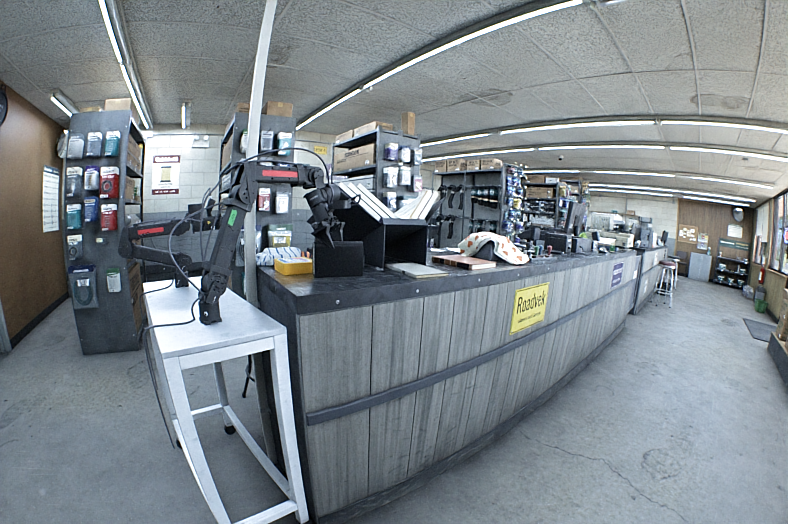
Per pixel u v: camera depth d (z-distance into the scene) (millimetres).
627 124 2800
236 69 2493
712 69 1141
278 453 1320
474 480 1262
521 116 3685
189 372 2082
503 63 2294
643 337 2873
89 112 1667
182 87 2683
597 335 2420
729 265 5873
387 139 3464
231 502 1028
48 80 1465
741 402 1223
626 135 3401
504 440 1549
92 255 1928
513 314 1385
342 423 933
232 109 3711
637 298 3678
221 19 1596
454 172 6073
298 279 975
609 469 1150
